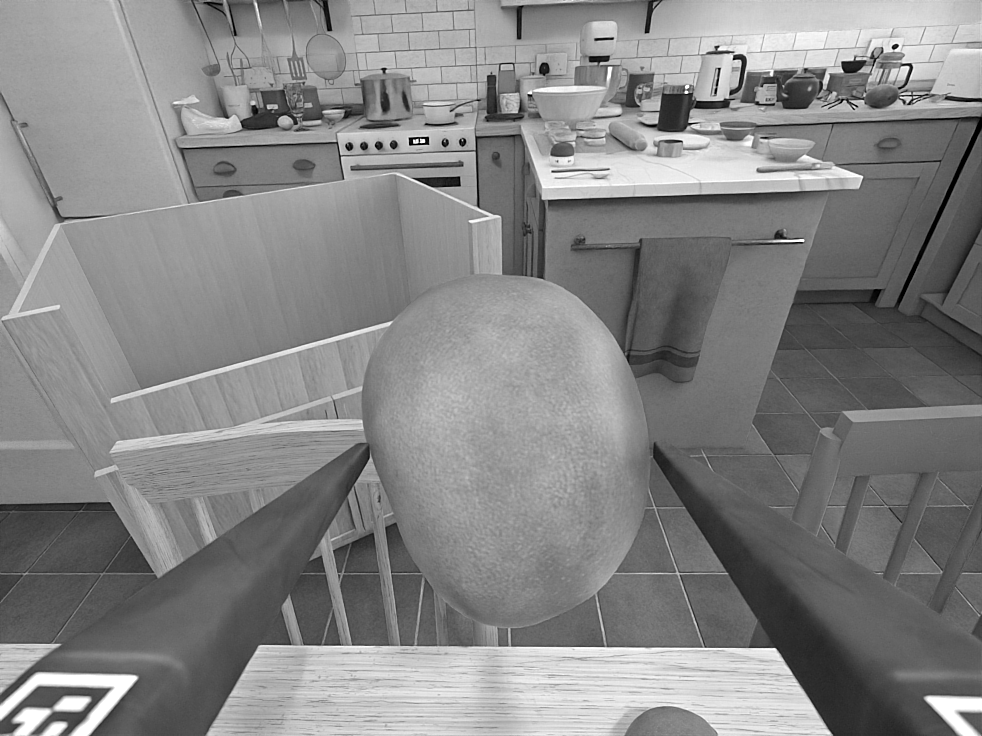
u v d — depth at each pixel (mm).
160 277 1393
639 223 1333
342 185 1516
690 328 1387
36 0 1881
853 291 2599
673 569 1363
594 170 1339
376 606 1307
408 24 2457
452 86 2597
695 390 1621
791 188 1203
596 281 1426
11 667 441
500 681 415
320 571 1401
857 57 2481
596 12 2420
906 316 2479
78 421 908
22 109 2086
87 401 900
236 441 525
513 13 2431
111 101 2060
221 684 82
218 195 2351
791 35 2440
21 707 65
